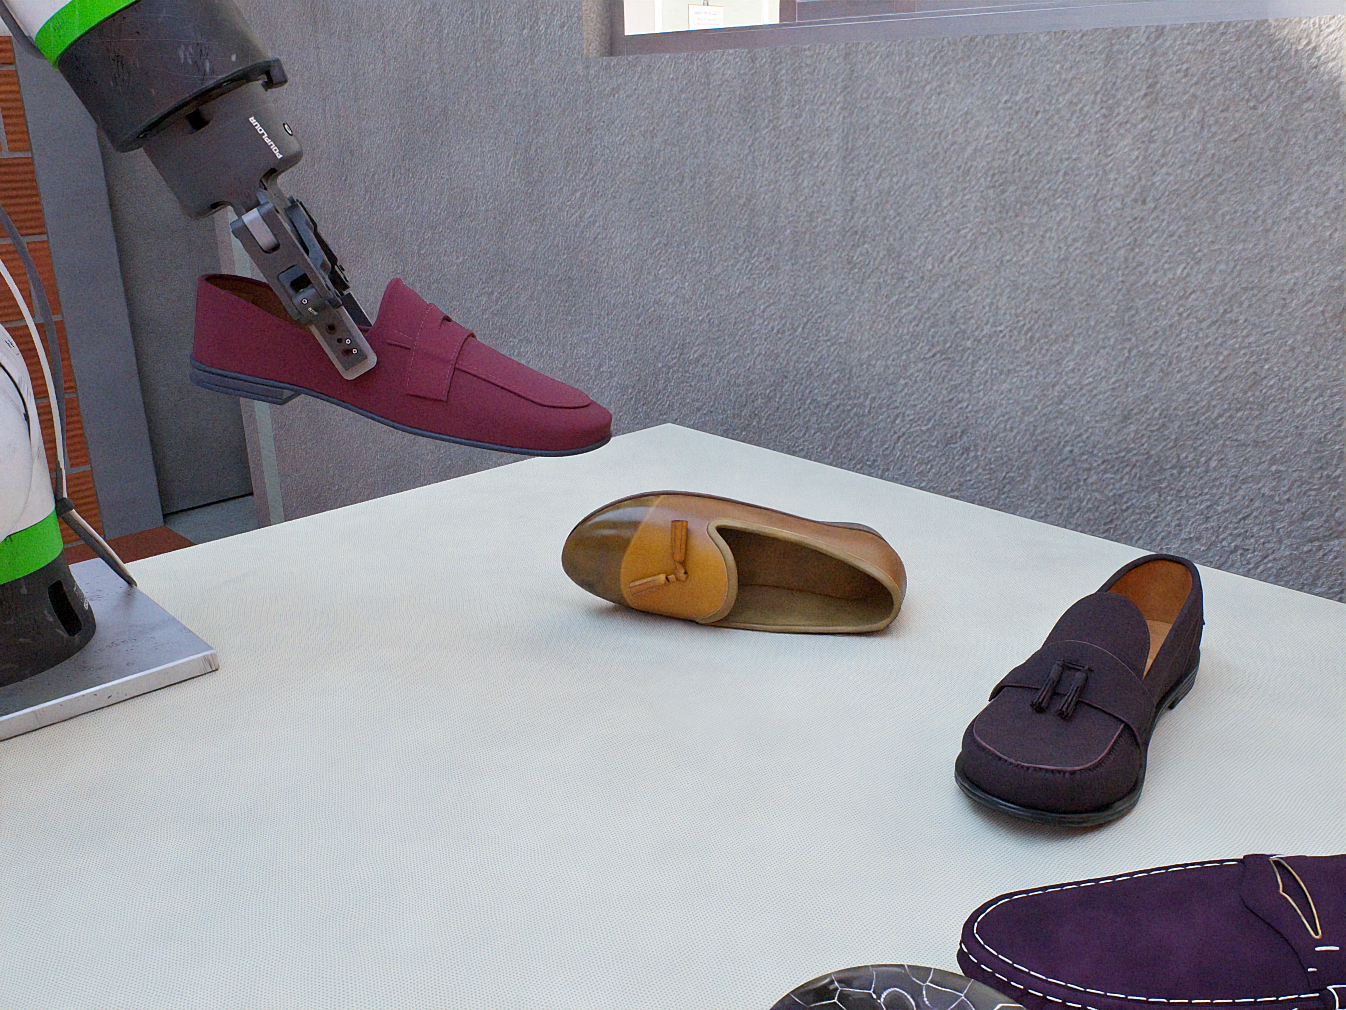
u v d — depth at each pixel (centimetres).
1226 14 106.9
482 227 188.6
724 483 118.4
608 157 163.4
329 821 63.6
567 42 163.7
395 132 199.8
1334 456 104.9
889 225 132.9
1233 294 107.8
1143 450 117.7
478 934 54.7
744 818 63.2
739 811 63.8
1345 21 96.0
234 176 63.3
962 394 131.5
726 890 57.4
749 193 146.6
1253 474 110.5
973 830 61.7
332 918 55.9
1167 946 44.8
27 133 287.3
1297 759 67.6
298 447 256.9
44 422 304.8
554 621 87.7
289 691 77.9
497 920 55.6
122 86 60.2
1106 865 58.7
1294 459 107.5
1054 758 60.4
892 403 138.7
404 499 115.6
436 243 199.1
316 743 71.4
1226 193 106.1
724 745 70.4
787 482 118.3
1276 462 108.7
